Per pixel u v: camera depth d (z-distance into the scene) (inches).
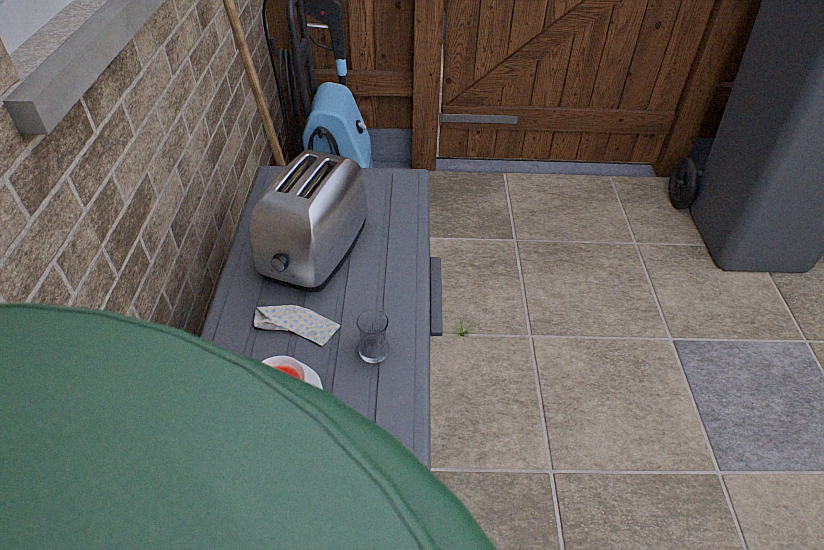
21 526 6.80
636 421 65.53
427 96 88.96
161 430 7.87
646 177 99.02
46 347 9.00
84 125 36.76
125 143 42.19
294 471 7.72
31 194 31.73
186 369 8.91
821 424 65.51
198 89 56.13
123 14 38.01
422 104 89.96
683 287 80.66
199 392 8.54
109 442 7.67
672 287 80.61
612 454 62.61
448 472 60.86
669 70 86.42
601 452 62.76
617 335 74.39
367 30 84.75
